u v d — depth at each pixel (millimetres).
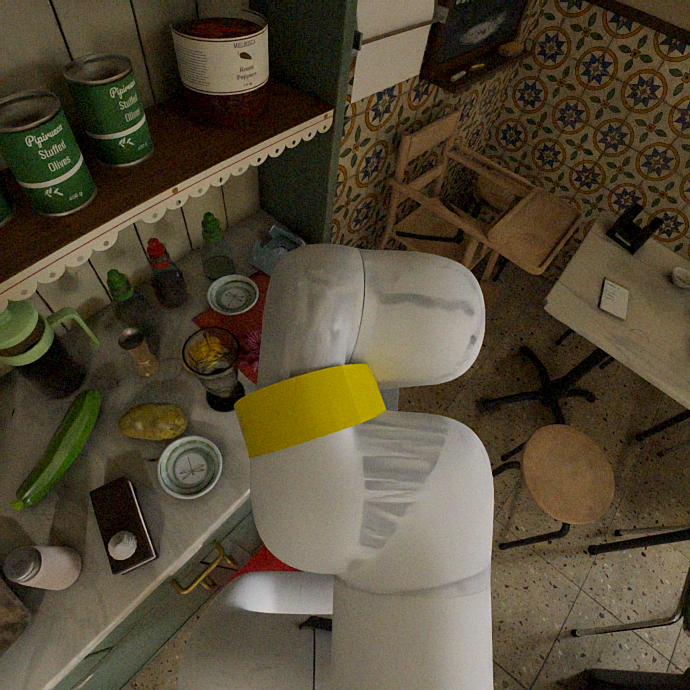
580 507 1074
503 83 1608
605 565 1406
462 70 1151
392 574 167
